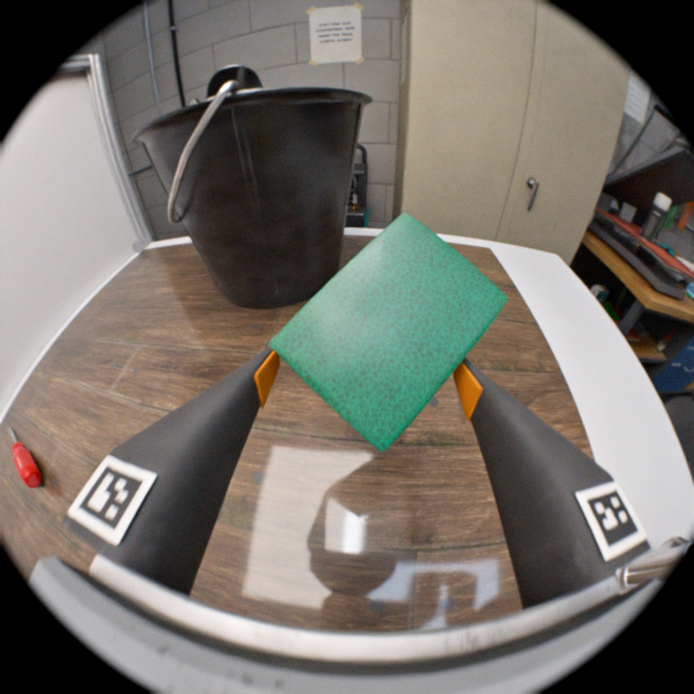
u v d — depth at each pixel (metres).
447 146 0.611
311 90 0.153
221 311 0.362
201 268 0.460
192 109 0.134
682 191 0.375
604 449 0.192
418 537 0.167
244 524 0.175
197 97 0.792
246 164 0.192
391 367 0.088
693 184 0.300
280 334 0.092
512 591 0.123
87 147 0.314
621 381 0.250
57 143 0.234
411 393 0.087
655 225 0.481
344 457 0.218
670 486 0.133
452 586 0.136
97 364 0.292
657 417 0.200
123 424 0.230
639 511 0.132
